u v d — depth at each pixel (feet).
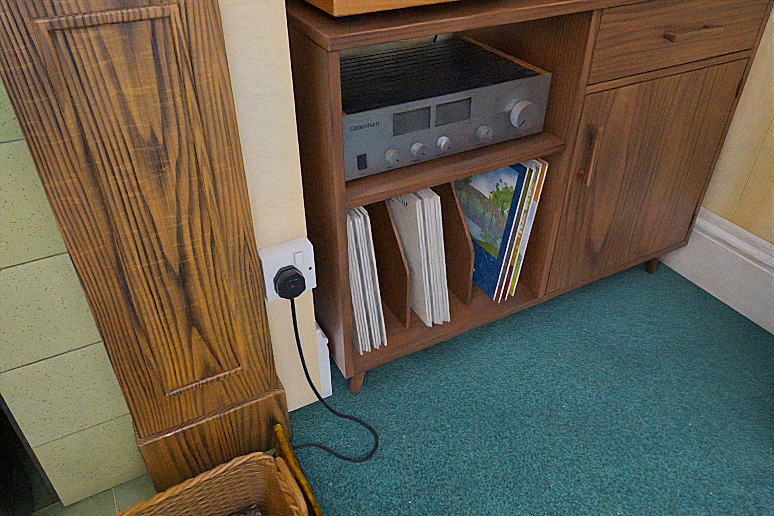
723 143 4.375
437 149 3.323
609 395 4.038
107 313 2.682
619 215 4.217
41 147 2.195
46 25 1.987
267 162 2.898
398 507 3.376
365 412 3.925
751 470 3.565
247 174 2.880
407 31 2.640
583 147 3.651
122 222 2.493
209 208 2.628
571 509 3.364
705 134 4.202
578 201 3.908
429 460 3.626
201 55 2.295
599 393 4.052
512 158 3.427
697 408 3.946
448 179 3.275
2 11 1.929
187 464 3.380
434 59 3.664
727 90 4.053
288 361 3.682
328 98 2.669
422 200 3.428
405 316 3.957
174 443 3.246
